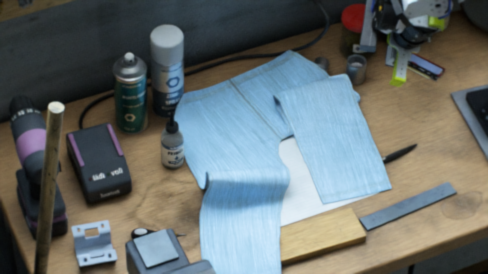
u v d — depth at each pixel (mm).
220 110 2786
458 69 2886
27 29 2628
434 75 2869
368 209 2632
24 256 2541
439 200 2649
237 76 2851
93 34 2712
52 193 2256
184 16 2783
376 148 2727
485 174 2697
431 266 2714
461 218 2623
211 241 2565
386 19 2542
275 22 2907
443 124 2782
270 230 2567
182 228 2590
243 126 2757
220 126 2757
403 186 2672
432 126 2777
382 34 2949
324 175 2680
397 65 2637
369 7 2614
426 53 2915
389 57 2662
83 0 2637
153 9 2733
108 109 2784
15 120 2464
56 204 2516
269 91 2825
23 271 3019
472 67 2892
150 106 2793
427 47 2927
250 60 2886
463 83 2860
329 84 2801
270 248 2535
